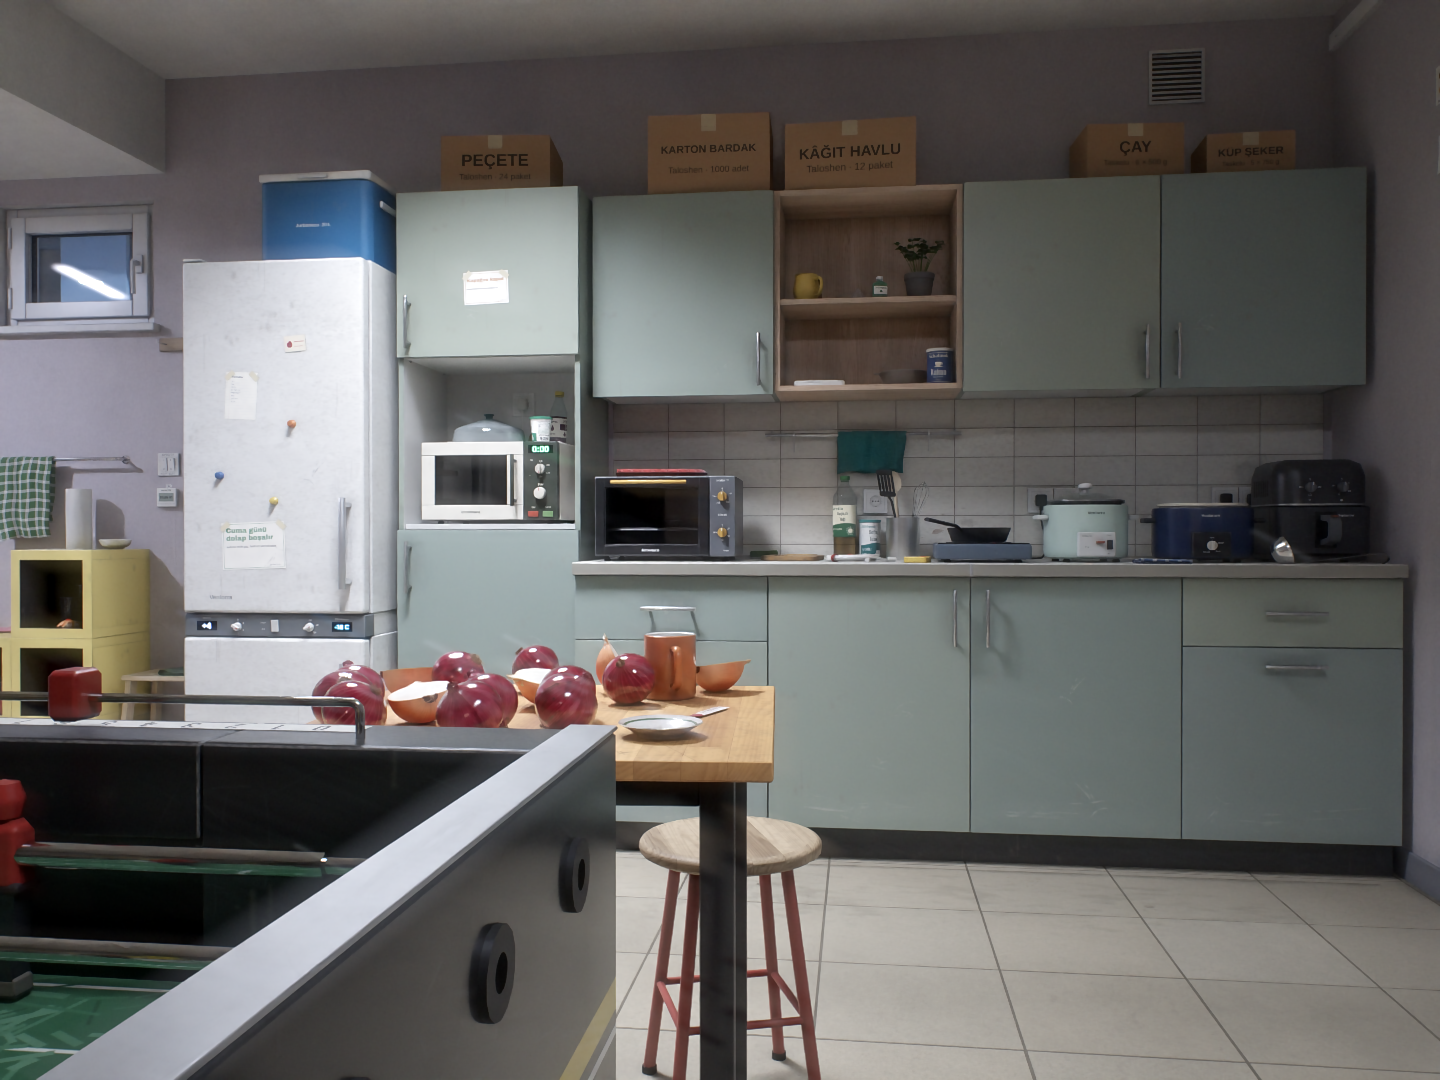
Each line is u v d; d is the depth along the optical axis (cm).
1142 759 331.5
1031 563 334.6
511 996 51.0
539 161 375.5
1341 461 341.5
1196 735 329.5
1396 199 333.3
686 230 371.9
